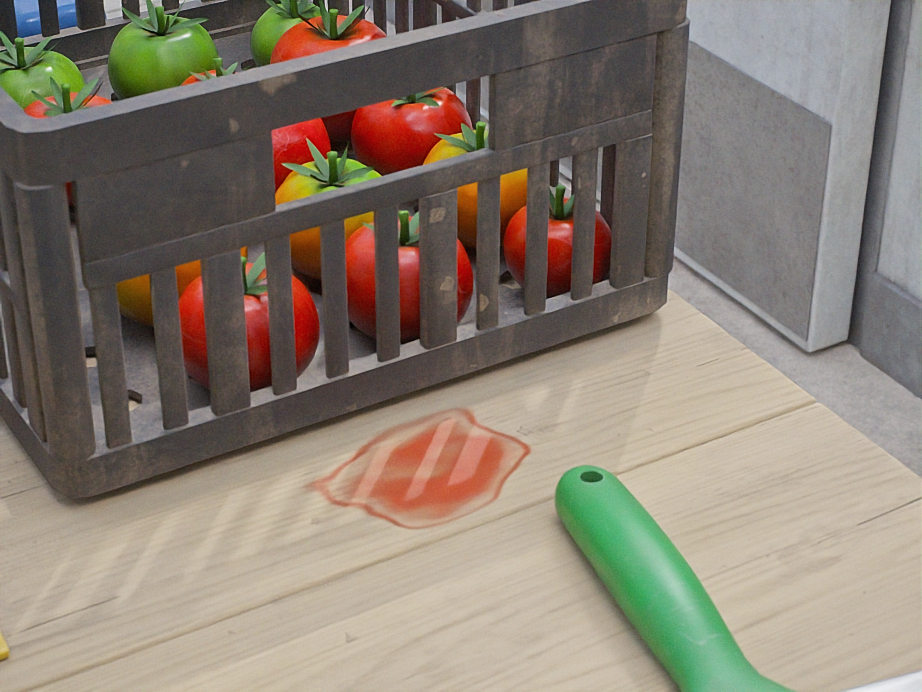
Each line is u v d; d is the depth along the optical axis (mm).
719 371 891
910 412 2419
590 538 761
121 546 786
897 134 2361
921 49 2284
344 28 1051
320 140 970
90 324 913
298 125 961
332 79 765
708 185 2586
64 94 983
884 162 2389
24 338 779
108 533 793
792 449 841
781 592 762
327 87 766
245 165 765
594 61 830
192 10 1169
